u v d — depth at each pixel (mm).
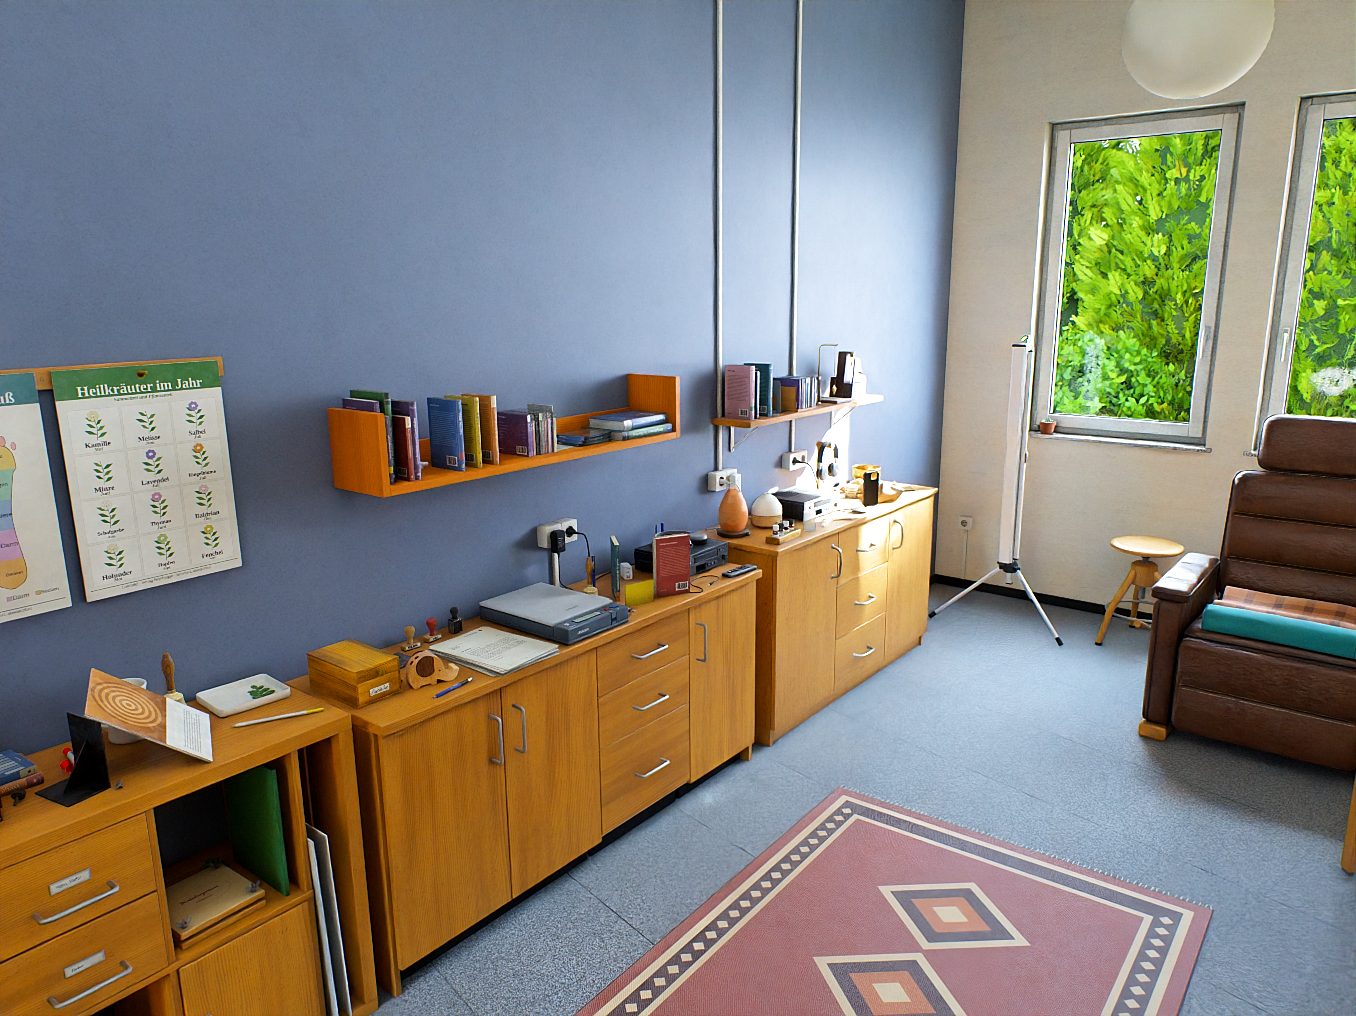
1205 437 4882
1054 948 2625
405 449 2512
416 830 2424
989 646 4814
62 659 2111
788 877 2949
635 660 3020
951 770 3597
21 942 1766
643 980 2519
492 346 2931
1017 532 4950
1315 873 2955
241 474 2371
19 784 1911
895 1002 2434
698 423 3791
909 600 4598
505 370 2984
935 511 5720
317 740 2191
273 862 2227
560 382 3175
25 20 1902
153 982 2075
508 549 3095
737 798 3416
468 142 2761
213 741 2119
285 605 2511
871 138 4539
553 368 3142
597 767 2946
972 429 5523
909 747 3778
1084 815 3287
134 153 2086
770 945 2647
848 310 4590
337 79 2426
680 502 3769
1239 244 4552
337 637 2646
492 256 2884
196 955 2039
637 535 3591
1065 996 2449
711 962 2583
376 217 2564
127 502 2153
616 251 3297
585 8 3038
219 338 2283
